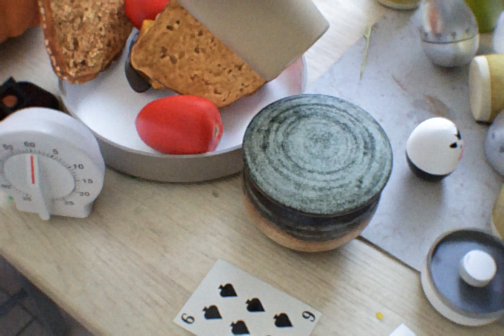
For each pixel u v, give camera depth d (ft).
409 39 2.128
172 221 1.603
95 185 1.469
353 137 1.421
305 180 1.351
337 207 1.331
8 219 1.562
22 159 1.394
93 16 1.748
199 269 1.523
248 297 1.481
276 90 1.879
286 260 1.558
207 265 1.532
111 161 1.641
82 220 1.582
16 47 1.970
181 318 1.435
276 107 1.481
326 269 1.550
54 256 1.509
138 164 1.604
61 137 1.353
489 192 1.731
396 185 1.720
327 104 1.483
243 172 1.489
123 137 1.725
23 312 3.914
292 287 1.512
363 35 2.107
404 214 1.661
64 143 1.355
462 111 1.927
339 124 1.441
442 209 1.681
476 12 2.131
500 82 1.741
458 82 2.011
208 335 1.412
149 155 1.567
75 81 1.734
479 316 1.403
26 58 1.940
